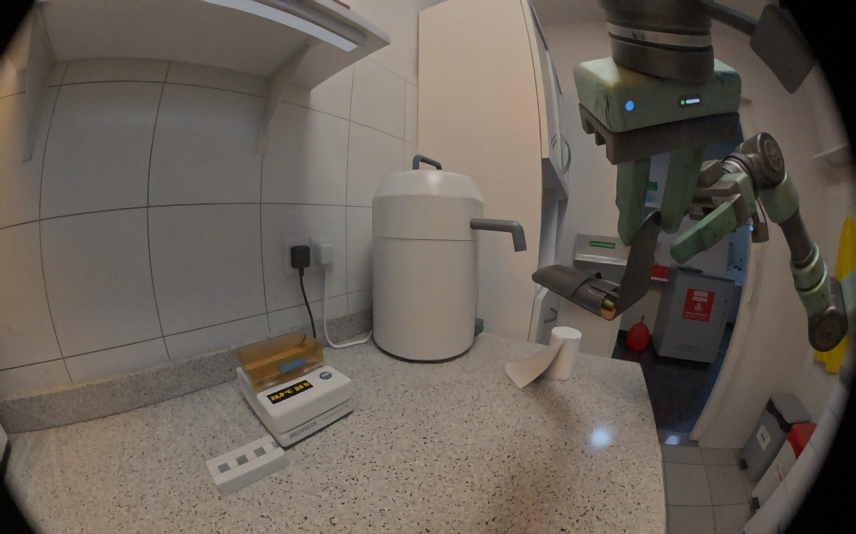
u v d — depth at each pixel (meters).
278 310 0.456
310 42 0.272
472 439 0.282
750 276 0.540
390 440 0.283
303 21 0.204
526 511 0.166
